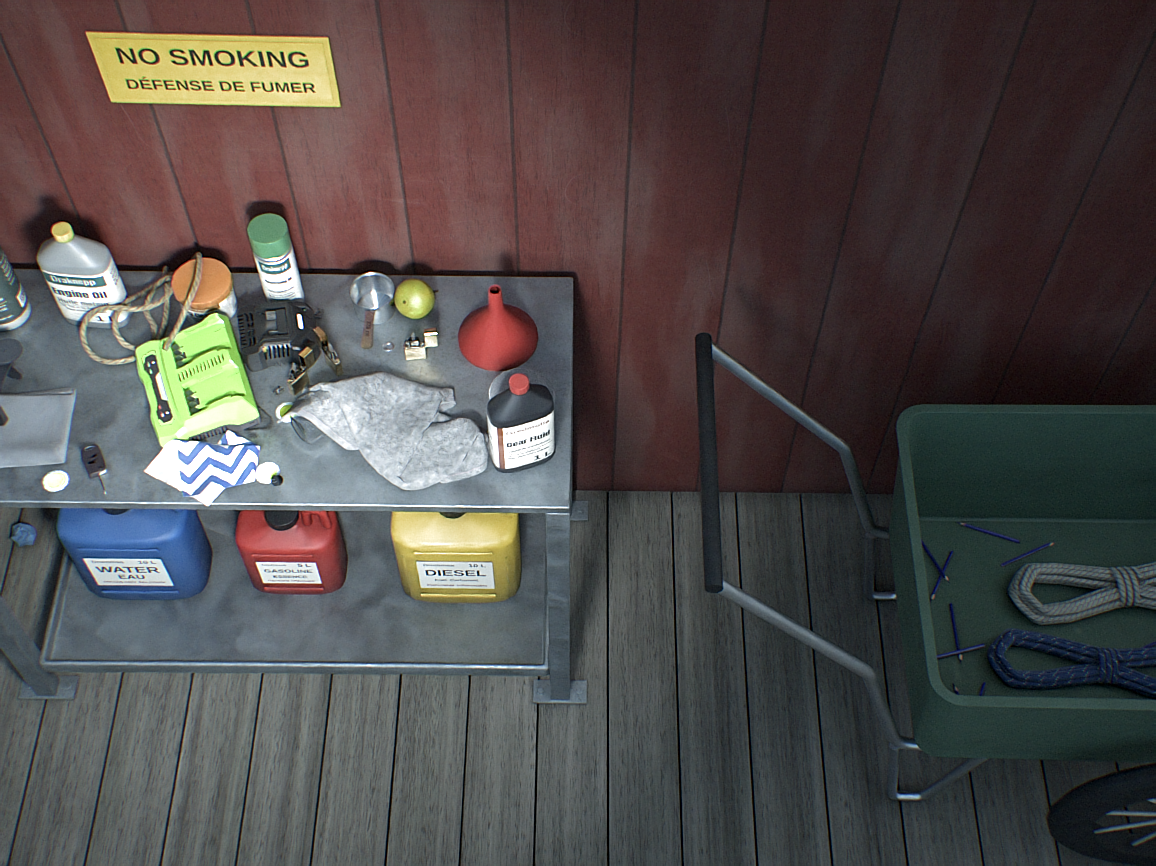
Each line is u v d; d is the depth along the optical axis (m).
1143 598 2.824
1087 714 2.465
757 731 3.054
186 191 2.547
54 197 2.569
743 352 2.907
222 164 2.489
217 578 3.123
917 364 2.933
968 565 2.912
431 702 3.092
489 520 2.894
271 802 2.982
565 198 2.541
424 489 2.435
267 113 2.389
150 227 2.628
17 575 3.257
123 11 2.224
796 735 3.050
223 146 2.454
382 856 2.922
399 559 2.959
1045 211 2.555
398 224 2.606
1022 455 2.803
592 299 2.774
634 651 3.150
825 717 3.070
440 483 2.441
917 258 2.662
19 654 2.928
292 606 3.087
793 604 3.208
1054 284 2.720
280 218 2.496
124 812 2.974
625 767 3.015
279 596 3.100
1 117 2.413
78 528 2.895
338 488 2.437
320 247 2.663
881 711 2.586
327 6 2.205
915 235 2.610
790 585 3.232
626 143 2.429
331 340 2.597
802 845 2.929
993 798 2.979
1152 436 2.751
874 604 3.207
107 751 3.050
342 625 3.063
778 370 2.956
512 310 2.552
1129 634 2.831
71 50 2.290
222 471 2.443
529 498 2.425
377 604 3.088
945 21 2.211
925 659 2.535
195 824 2.960
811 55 2.267
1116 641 2.824
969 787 2.991
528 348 2.564
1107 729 2.534
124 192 2.553
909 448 2.784
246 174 2.508
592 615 3.196
